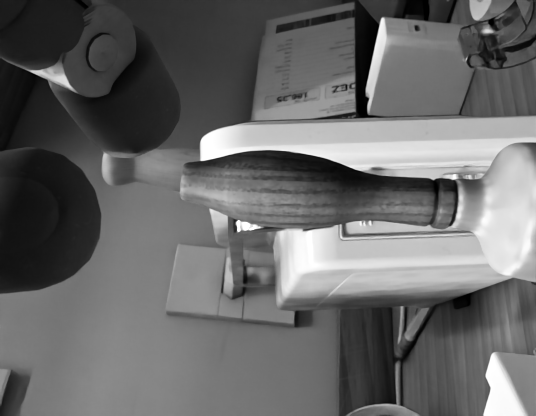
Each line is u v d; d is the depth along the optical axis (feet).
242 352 1.936
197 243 2.159
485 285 1.111
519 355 0.598
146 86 0.390
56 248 0.288
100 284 2.045
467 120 0.867
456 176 0.881
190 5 2.921
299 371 1.911
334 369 1.921
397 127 0.862
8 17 0.309
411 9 1.744
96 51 0.357
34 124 2.434
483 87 1.351
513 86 1.184
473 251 0.864
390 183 0.687
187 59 2.703
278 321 1.972
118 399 1.829
